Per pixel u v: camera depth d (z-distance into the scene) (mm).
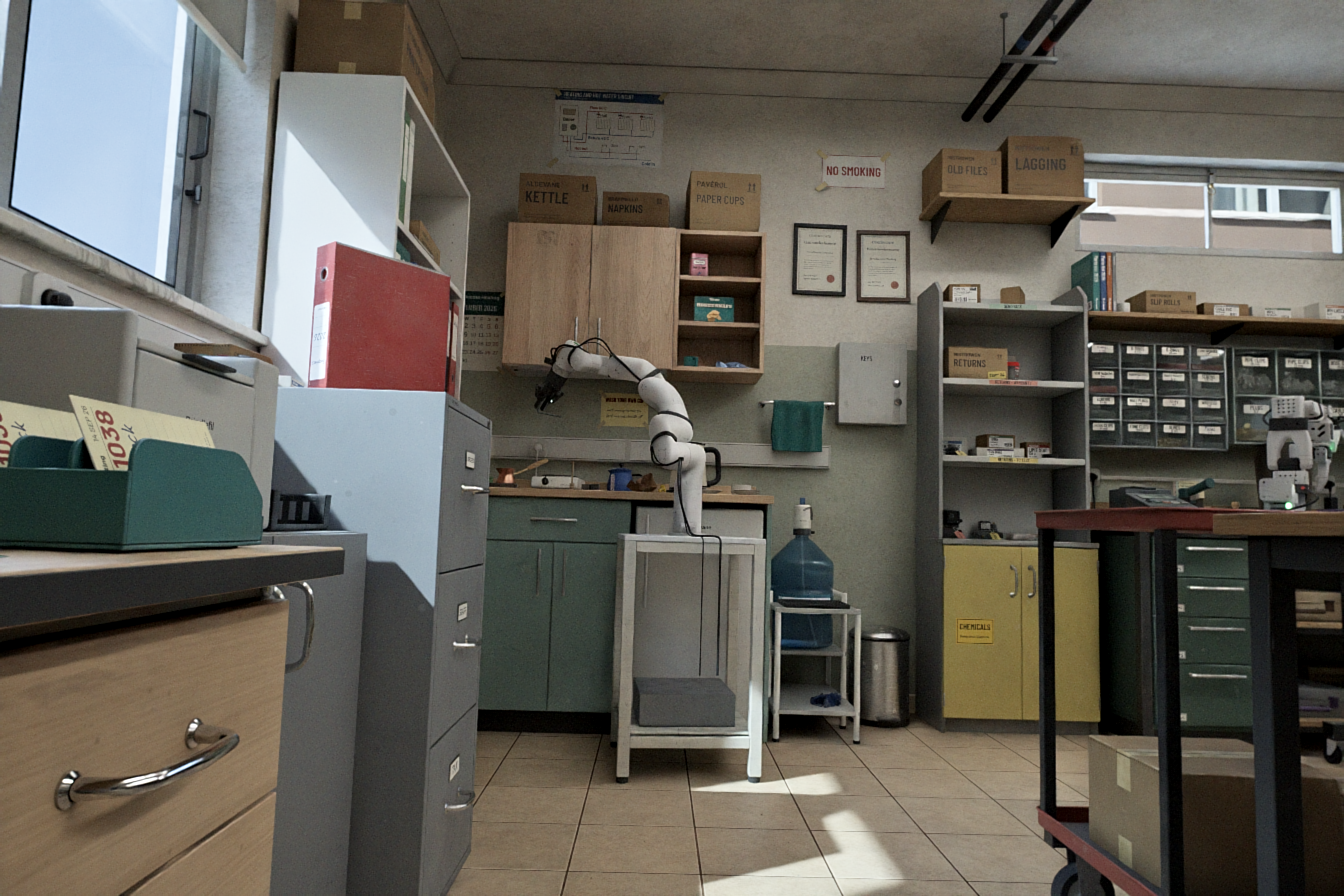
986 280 3858
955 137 3915
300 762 1292
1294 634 1178
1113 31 3476
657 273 3527
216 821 634
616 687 2980
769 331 3820
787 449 3684
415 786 1560
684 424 2891
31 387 889
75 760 476
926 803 2455
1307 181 4031
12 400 888
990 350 3564
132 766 528
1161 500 3331
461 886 1806
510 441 3718
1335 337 3838
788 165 3890
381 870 1546
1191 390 3658
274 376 1235
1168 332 3850
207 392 1053
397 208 2180
